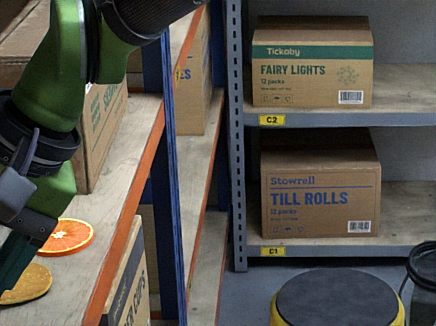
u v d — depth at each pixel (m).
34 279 0.857
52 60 0.566
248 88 2.644
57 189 0.608
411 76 2.730
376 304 1.819
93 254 0.921
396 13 2.792
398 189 2.978
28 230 0.618
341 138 2.785
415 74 2.747
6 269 0.641
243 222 2.612
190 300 2.379
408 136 2.976
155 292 1.627
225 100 2.653
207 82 2.412
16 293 0.835
